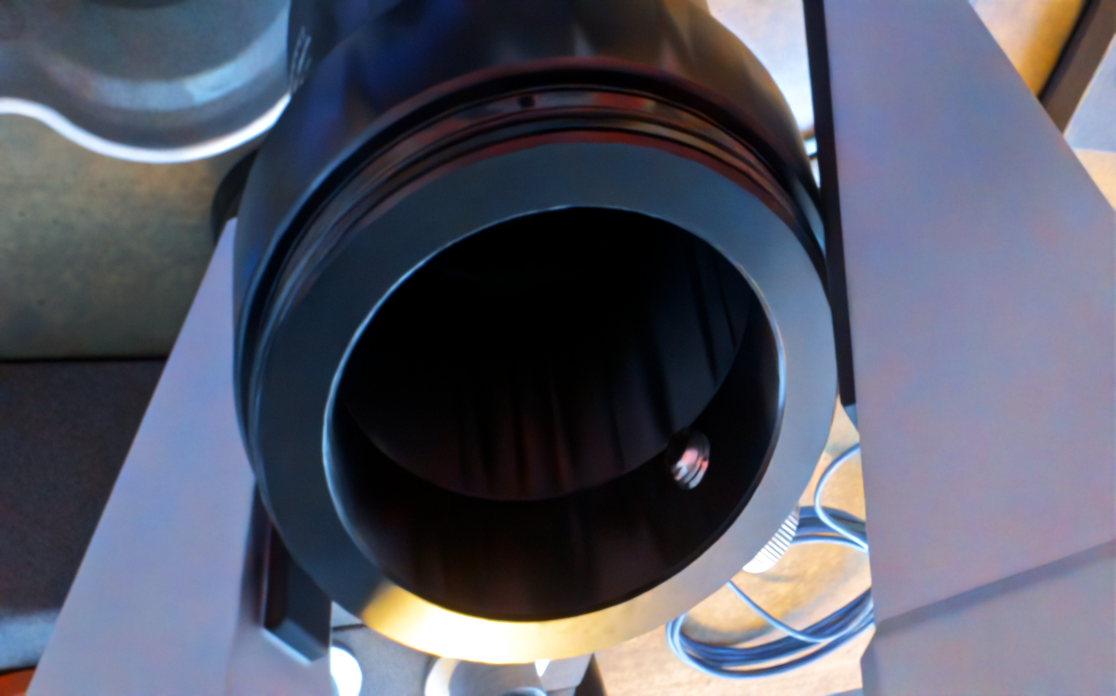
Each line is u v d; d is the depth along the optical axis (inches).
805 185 4.10
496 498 4.79
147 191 12.38
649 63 3.75
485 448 4.88
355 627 13.57
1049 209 3.77
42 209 12.01
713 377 4.82
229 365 4.71
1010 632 3.26
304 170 3.67
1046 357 3.60
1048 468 3.47
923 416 3.66
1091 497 3.40
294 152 3.74
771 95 4.15
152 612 4.38
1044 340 3.62
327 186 3.65
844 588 22.34
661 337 5.08
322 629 4.48
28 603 11.60
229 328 4.79
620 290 5.27
